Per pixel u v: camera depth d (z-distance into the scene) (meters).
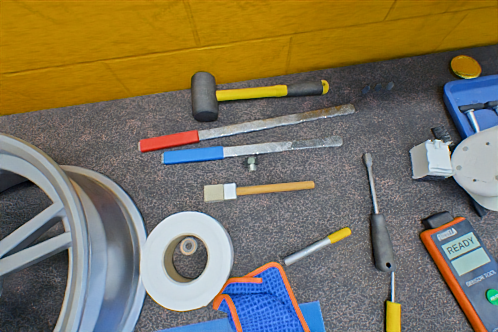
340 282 0.439
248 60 0.551
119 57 0.483
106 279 0.353
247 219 0.477
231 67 0.564
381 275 0.442
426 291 0.432
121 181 0.506
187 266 0.450
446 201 0.484
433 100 0.561
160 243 0.413
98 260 0.354
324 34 0.514
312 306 0.425
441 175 0.453
